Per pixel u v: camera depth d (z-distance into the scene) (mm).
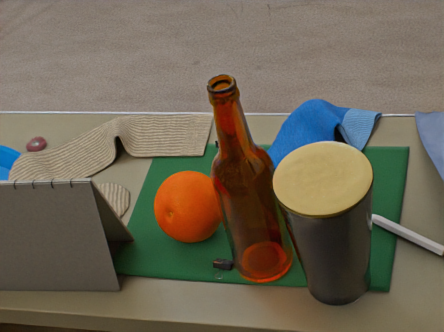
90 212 964
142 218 1079
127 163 1149
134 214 1086
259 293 977
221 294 986
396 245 985
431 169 1047
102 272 1004
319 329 932
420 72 2543
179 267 1019
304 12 2822
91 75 2813
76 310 1008
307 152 878
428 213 1005
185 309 981
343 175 851
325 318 940
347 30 2725
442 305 923
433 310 922
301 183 853
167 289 1004
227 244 1028
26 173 1125
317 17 2793
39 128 1227
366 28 2714
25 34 3026
